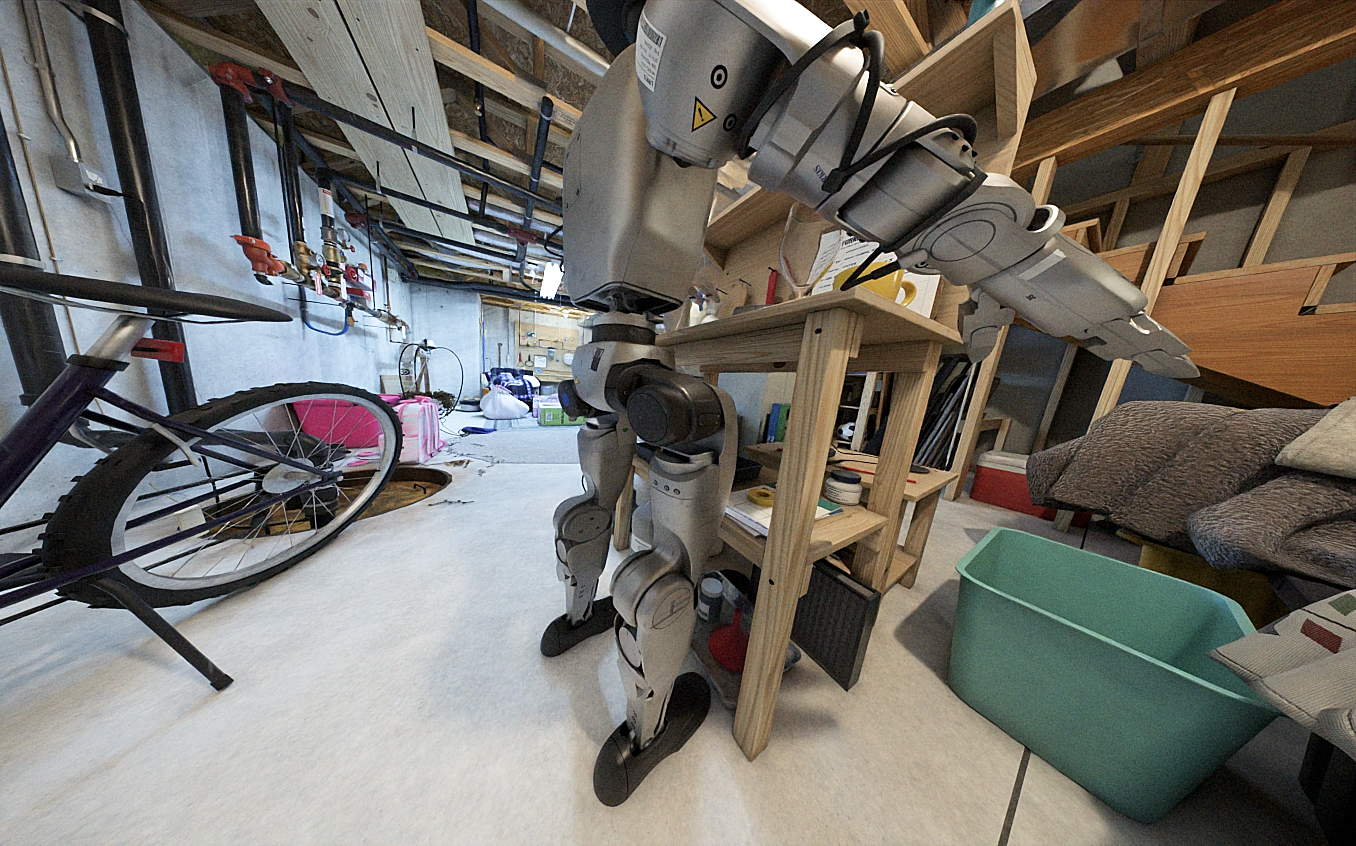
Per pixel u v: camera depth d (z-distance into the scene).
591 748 0.392
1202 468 0.539
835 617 0.506
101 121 0.860
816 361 0.303
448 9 1.137
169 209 1.035
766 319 0.353
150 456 0.430
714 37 0.123
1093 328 0.173
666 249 0.296
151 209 0.913
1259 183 1.297
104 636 0.507
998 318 0.206
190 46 1.139
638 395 0.287
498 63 1.154
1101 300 0.158
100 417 0.409
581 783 0.358
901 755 0.404
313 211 1.812
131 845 0.294
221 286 1.224
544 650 0.518
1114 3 0.735
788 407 1.064
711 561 0.825
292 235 1.633
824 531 0.419
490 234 2.524
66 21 0.792
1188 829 0.348
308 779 0.348
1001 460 1.378
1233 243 1.344
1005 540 0.641
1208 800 0.376
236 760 0.361
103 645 0.492
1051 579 0.591
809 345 0.310
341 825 0.315
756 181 0.170
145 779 0.340
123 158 0.867
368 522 0.926
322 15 0.946
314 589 0.640
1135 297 0.156
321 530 0.782
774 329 0.395
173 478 1.046
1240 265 1.327
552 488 1.294
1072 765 0.385
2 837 0.294
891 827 0.336
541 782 0.357
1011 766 0.399
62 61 0.785
